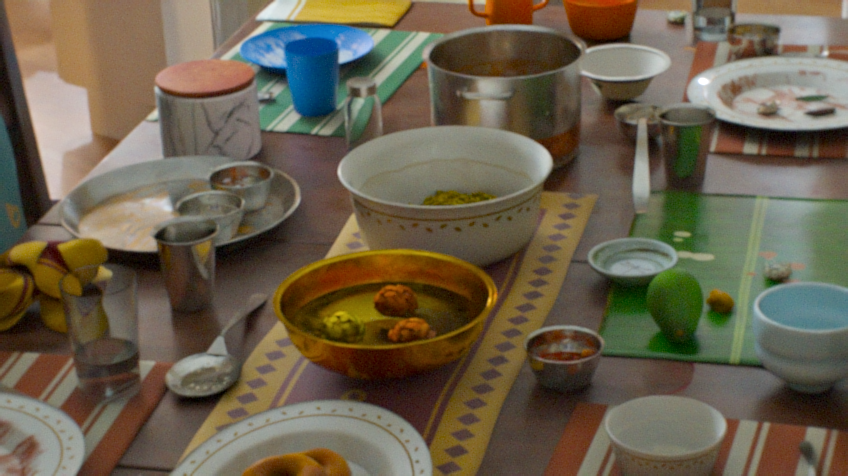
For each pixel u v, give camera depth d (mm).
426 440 1826
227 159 2427
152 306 2110
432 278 2035
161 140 2491
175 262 2063
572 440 1815
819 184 2339
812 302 1923
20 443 1826
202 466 1751
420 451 1755
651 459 1693
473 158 2285
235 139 2459
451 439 1825
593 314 2051
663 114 2351
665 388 1901
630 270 2120
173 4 4265
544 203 2316
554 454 1793
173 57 4323
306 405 1838
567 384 1892
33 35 5447
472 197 2269
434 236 2106
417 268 2040
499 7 2891
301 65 2573
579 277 2133
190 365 1973
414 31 2923
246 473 1682
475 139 2280
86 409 1905
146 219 2318
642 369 1937
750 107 2562
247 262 2203
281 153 2499
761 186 2340
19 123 2517
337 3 3029
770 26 2764
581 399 1887
